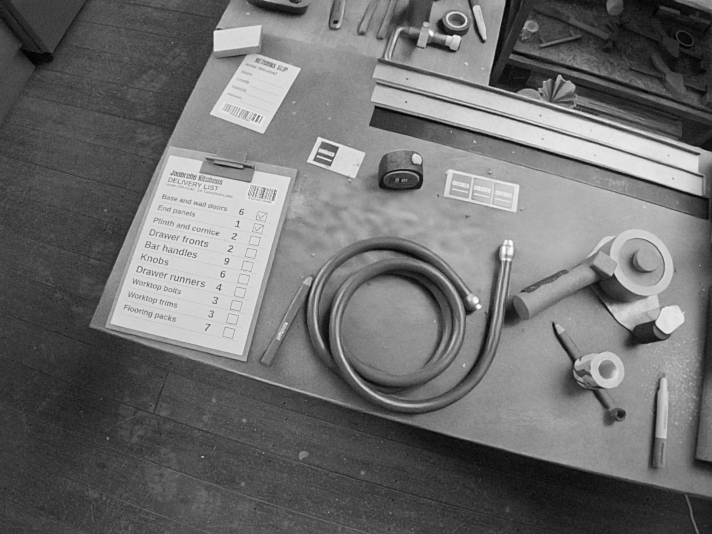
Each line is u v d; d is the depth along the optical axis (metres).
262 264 0.676
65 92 1.698
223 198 0.706
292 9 0.896
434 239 0.696
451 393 0.615
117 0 1.836
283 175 0.720
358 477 1.327
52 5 1.539
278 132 0.745
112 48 1.761
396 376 0.605
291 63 0.786
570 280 0.632
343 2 0.912
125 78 1.716
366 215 0.706
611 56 1.488
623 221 0.710
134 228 0.694
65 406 1.366
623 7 1.558
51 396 1.373
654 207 0.719
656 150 0.748
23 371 1.393
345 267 0.682
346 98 0.766
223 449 1.343
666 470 0.602
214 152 0.734
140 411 1.369
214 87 0.770
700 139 1.538
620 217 0.712
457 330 0.624
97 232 1.533
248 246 0.684
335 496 1.311
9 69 1.608
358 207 0.709
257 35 0.781
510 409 0.626
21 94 1.699
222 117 0.752
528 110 0.764
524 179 0.728
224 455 1.338
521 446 0.612
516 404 0.628
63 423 1.351
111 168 1.603
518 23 1.340
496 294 0.657
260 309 0.662
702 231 0.708
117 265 0.677
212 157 0.719
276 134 0.744
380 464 1.339
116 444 1.338
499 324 0.639
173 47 1.761
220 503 1.298
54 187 1.579
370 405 0.626
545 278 0.648
